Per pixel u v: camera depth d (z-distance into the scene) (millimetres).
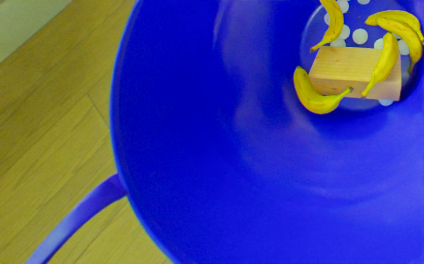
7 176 479
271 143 275
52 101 529
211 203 180
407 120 318
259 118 299
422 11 426
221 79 285
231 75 302
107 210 439
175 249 144
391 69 345
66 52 571
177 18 246
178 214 162
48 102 529
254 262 150
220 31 301
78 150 484
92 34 582
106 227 429
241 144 248
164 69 225
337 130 359
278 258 154
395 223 163
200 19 273
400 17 475
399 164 231
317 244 164
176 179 181
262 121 299
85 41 577
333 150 298
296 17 481
